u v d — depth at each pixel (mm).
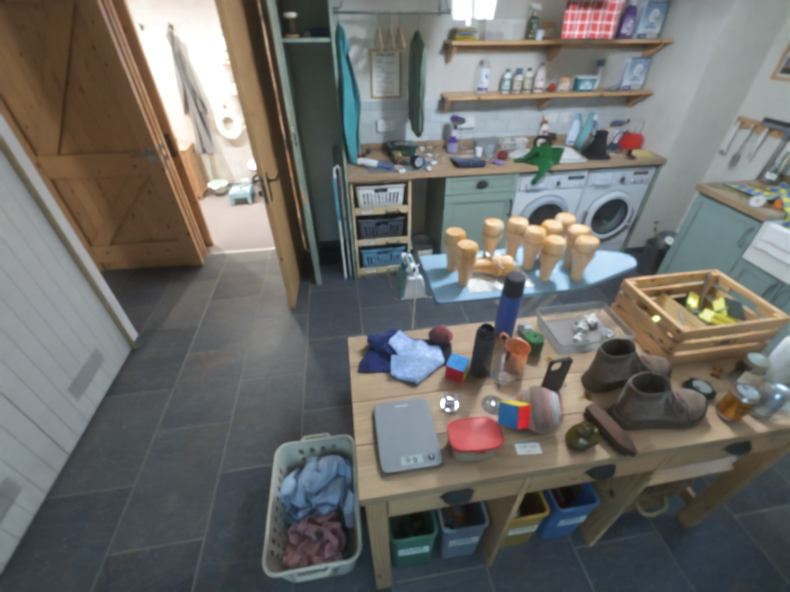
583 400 1156
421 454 995
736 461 1392
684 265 2798
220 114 4359
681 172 3095
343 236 3637
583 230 1601
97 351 2205
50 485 1791
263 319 2802
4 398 1606
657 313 1253
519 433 1065
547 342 1361
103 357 2250
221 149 4630
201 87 4200
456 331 1409
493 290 1585
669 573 1525
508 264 1601
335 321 2783
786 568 1539
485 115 3146
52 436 1831
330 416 2124
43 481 1755
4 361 1623
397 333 1341
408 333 1400
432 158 2982
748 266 2341
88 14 2244
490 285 1614
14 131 2568
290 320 2792
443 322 2774
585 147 3086
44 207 1896
